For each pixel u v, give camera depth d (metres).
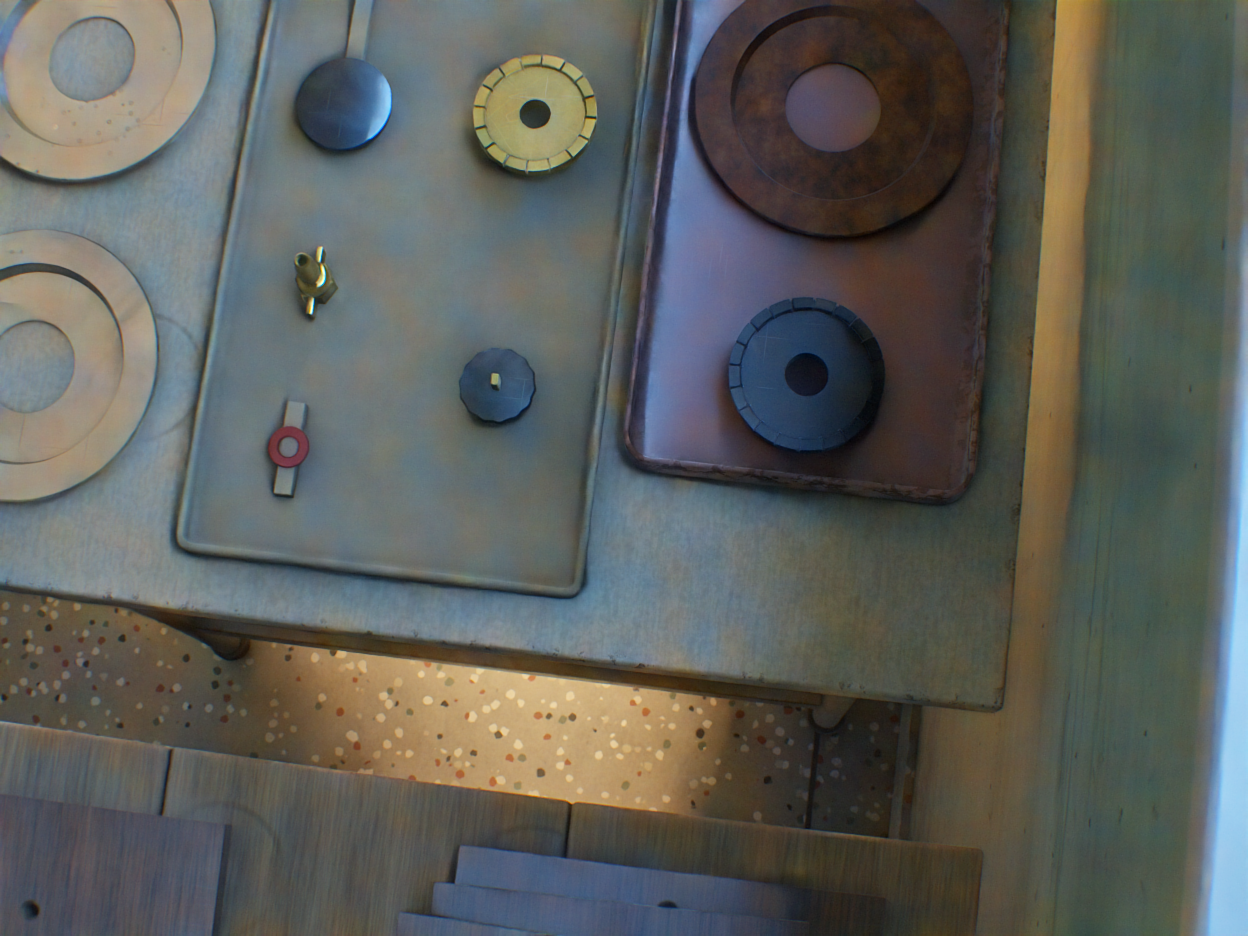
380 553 1.043
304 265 1.029
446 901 0.997
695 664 1.028
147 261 1.085
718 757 1.771
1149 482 0.811
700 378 1.056
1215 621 0.539
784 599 1.033
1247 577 0.535
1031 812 1.022
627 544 1.042
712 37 1.084
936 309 1.058
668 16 1.102
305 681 1.800
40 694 1.807
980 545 1.035
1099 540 0.916
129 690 1.805
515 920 0.994
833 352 1.031
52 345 1.078
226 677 1.804
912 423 1.046
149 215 1.091
